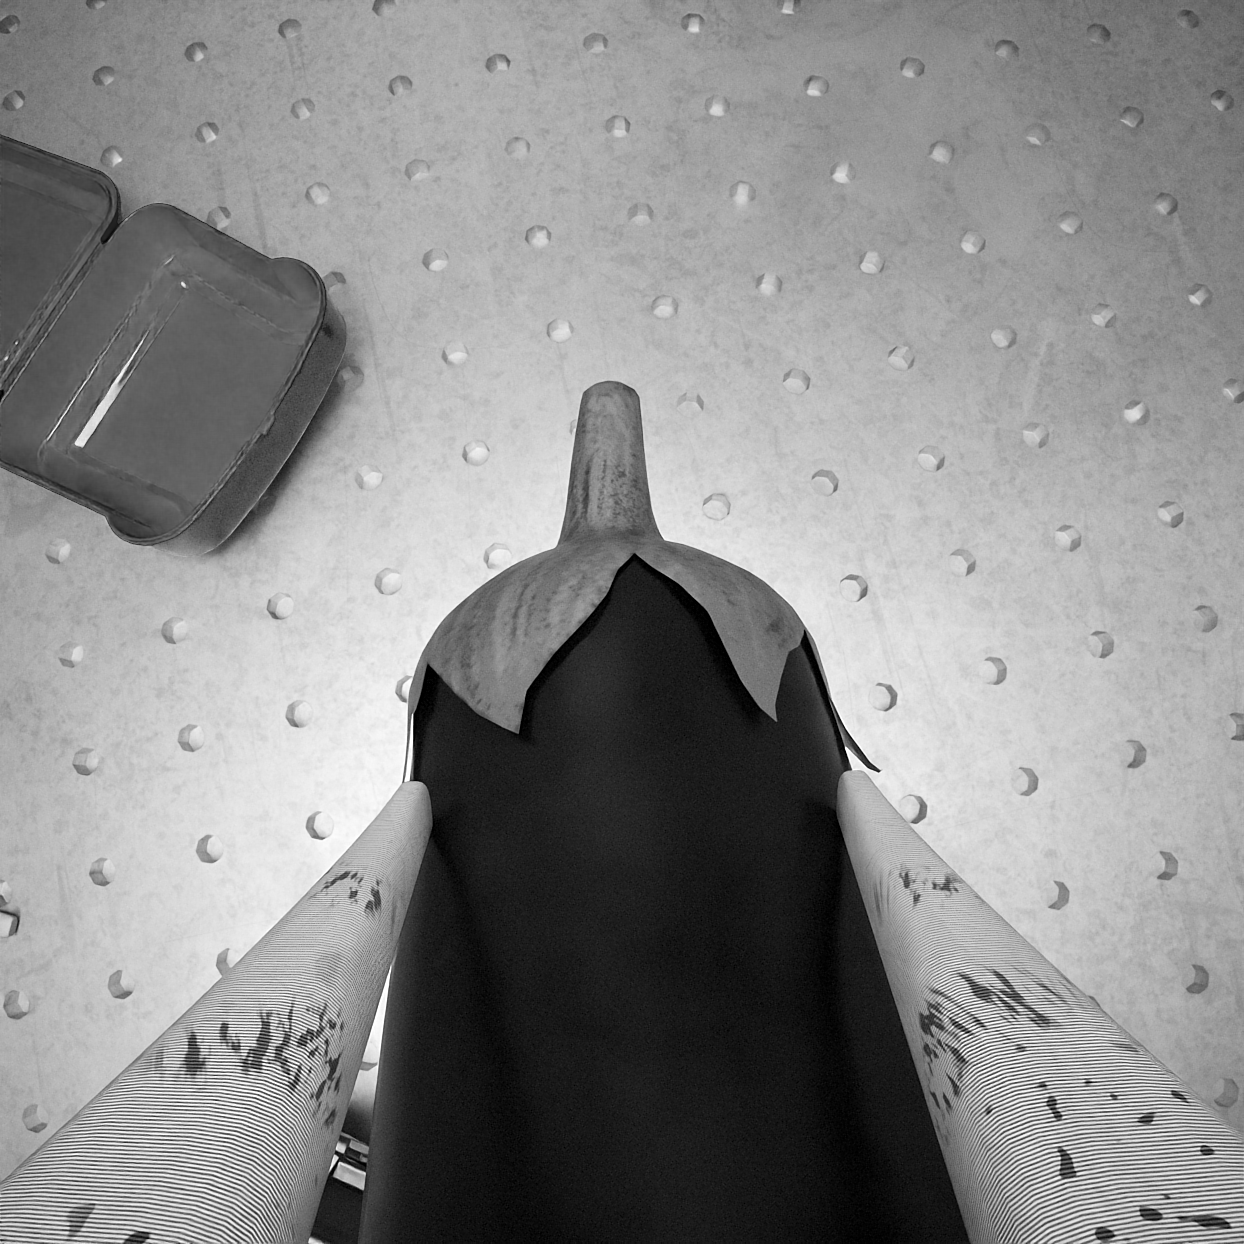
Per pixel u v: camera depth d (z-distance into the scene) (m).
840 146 0.502
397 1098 0.118
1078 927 0.435
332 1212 0.361
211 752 0.457
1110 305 0.485
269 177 0.506
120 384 0.486
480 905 0.121
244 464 0.419
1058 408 0.476
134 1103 0.077
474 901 0.122
